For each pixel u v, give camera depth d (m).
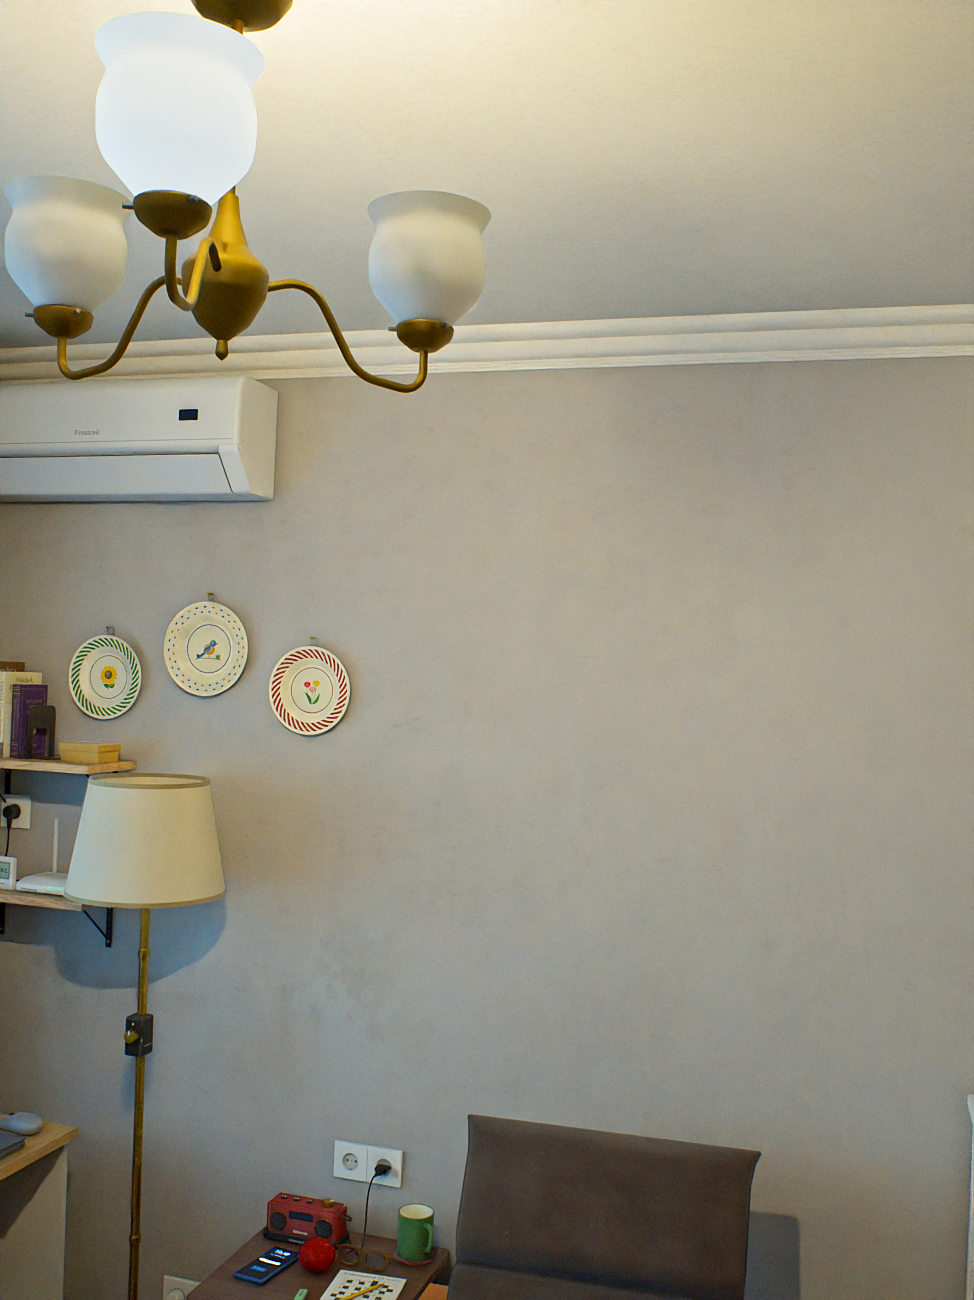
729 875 2.708
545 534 2.850
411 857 2.923
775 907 2.678
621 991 2.769
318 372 3.016
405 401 2.960
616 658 2.794
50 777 3.218
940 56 1.535
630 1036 2.761
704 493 2.747
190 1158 3.069
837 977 2.636
